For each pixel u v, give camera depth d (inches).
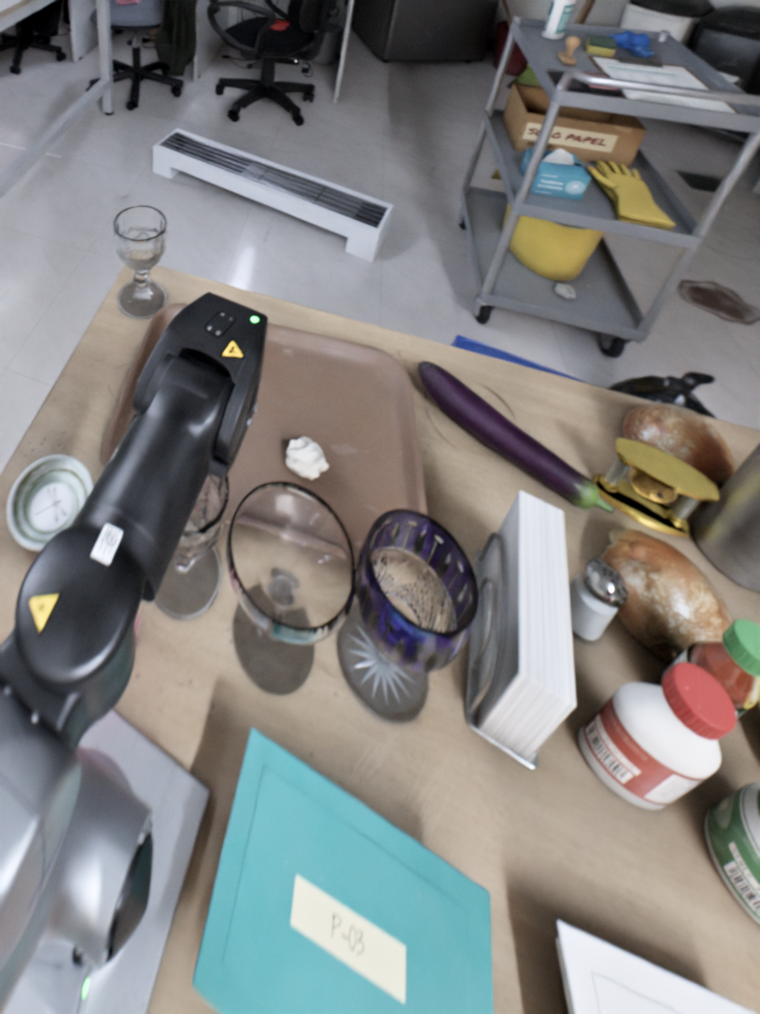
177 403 15.63
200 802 17.10
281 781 16.04
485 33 134.58
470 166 80.60
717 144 106.03
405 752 18.23
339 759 18.09
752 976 14.70
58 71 136.61
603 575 19.75
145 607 21.58
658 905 15.66
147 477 13.89
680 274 55.46
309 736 18.55
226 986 13.25
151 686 19.62
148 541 12.90
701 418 26.10
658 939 15.19
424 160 101.08
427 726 18.75
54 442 27.28
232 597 21.86
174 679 19.78
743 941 15.16
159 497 13.62
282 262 77.88
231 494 25.05
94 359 31.47
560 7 64.28
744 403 59.11
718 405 58.91
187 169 92.56
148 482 13.80
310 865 14.75
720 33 97.89
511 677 16.84
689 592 20.09
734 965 14.85
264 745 16.69
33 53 147.06
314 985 13.24
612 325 60.27
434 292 72.95
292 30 112.98
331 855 14.90
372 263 77.70
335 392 29.50
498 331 67.41
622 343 62.14
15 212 87.75
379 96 124.33
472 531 23.88
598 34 67.74
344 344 31.43
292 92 126.14
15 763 9.69
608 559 21.90
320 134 109.39
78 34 140.23
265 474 25.82
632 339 60.17
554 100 52.69
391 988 13.20
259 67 138.79
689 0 103.09
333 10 101.56
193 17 114.96
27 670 11.10
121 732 18.41
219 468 15.79
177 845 16.38
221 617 21.31
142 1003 14.20
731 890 15.75
